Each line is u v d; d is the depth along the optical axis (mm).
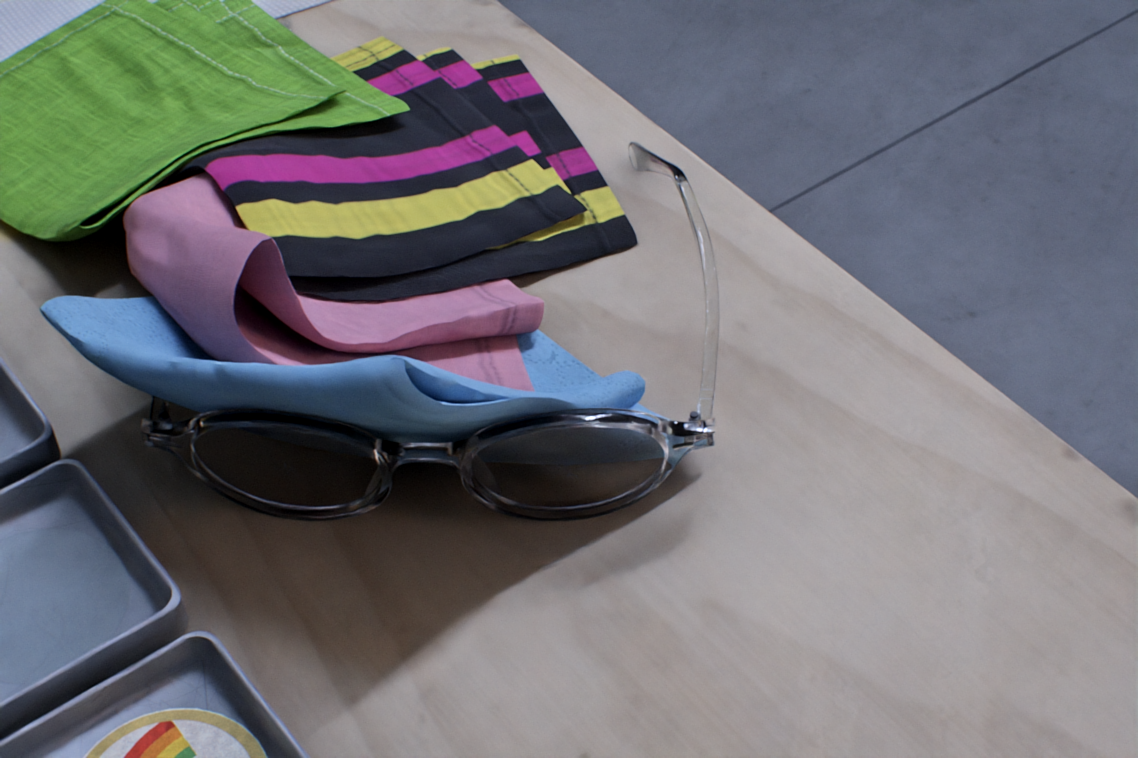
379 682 456
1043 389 1683
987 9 2084
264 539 487
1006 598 468
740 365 526
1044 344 1722
